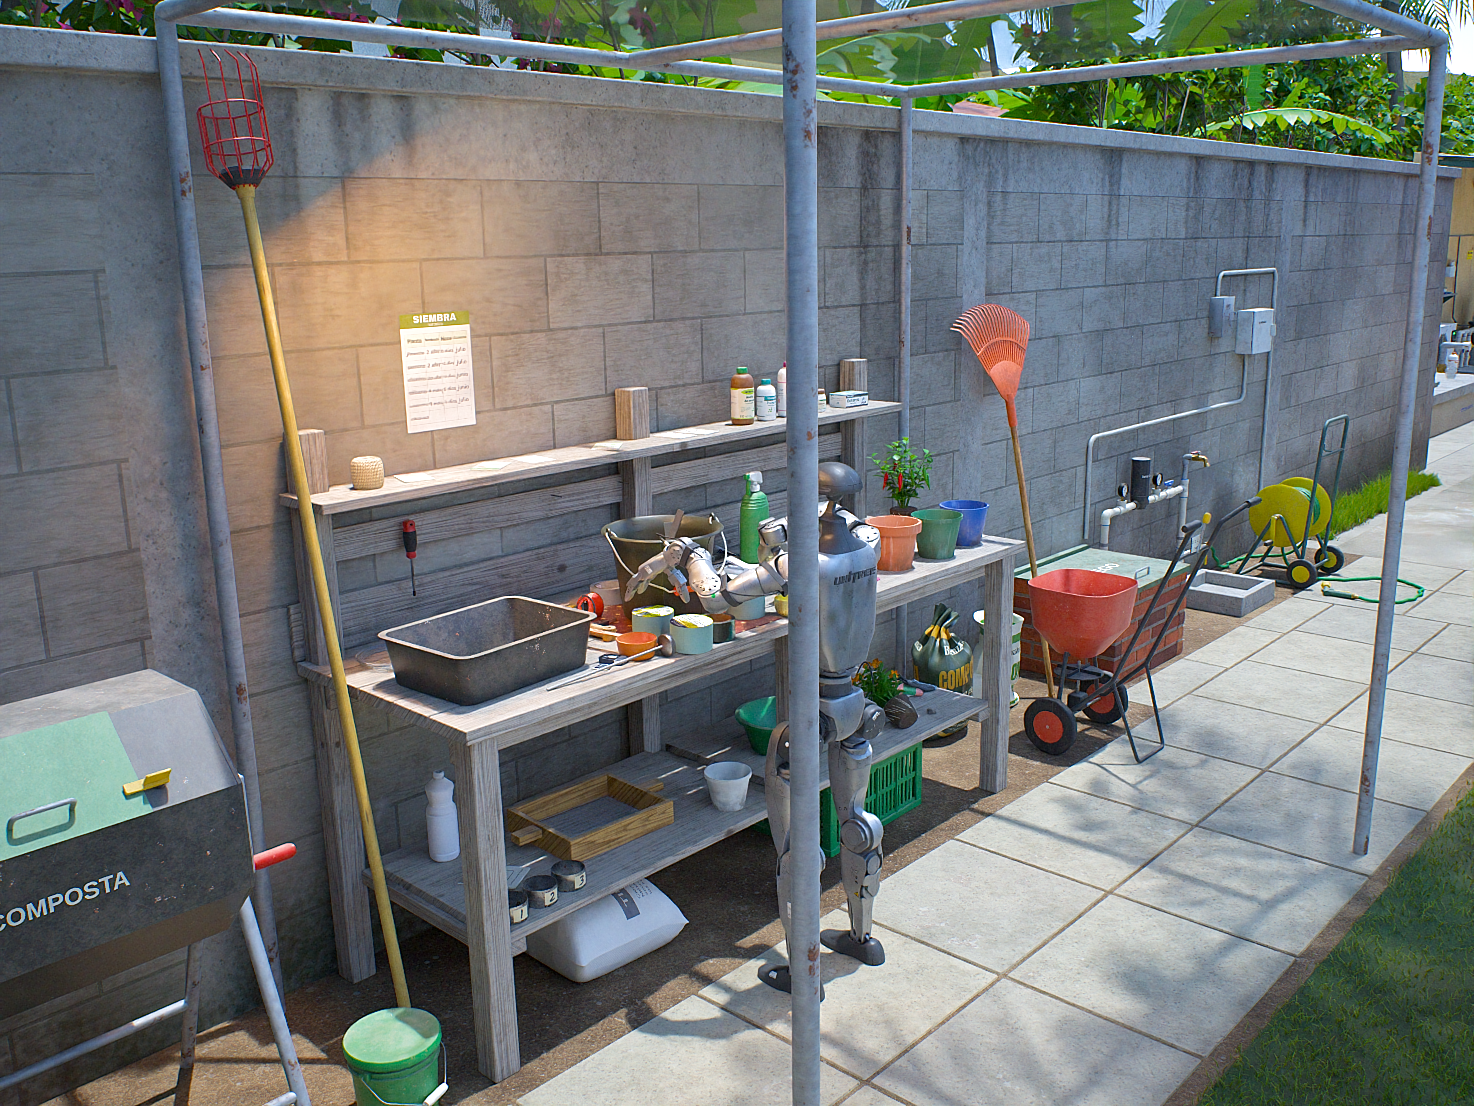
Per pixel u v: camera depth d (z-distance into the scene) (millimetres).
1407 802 4213
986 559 4060
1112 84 6054
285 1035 2557
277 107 2914
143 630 2867
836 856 3952
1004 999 3183
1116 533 6277
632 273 3766
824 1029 3078
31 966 2131
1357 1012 3068
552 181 3507
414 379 3280
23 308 2588
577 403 3687
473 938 2851
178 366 2838
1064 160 5425
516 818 3383
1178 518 6778
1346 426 6810
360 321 3148
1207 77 6803
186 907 2321
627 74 5509
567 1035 3080
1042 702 4668
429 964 3396
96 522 2757
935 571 3867
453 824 3247
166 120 2678
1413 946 3365
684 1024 3108
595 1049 3024
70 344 2665
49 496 2679
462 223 3319
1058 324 5583
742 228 4072
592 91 3514
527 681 2925
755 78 3908
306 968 3301
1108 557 5835
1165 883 3732
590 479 3730
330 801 3199
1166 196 6153
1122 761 4601
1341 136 18018
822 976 3301
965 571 3982
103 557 2779
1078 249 5616
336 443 3150
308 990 3283
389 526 3253
